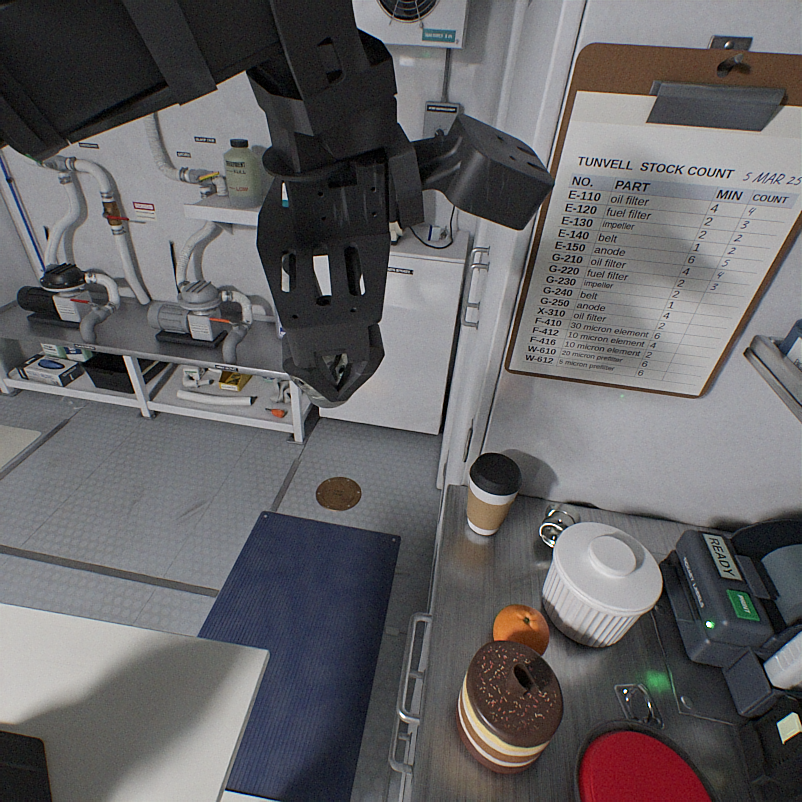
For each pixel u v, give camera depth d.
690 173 0.413
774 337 0.471
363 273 0.212
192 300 1.913
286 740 1.187
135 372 2.023
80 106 0.147
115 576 1.525
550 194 0.444
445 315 1.742
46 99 0.142
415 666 1.351
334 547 1.656
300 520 1.743
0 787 0.390
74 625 0.509
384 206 0.219
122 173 1.983
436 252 1.655
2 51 0.130
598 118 0.403
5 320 2.151
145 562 1.573
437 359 1.859
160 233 2.114
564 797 0.410
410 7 1.383
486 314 0.725
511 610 0.500
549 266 0.482
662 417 0.578
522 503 0.681
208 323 1.988
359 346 0.204
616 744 0.416
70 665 0.476
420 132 1.710
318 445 2.083
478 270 1.308
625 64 0.379
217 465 1.952
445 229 1.734
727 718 0.465
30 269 2.359
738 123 0.385
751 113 0.377
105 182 1.942
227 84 1.715
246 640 1.382
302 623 1.432
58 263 2.309
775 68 0.365
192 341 2.046
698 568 0.511
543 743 0.384
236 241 2.070
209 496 1.816
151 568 1.557
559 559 0.499
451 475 1.102
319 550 1.642
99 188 1.952
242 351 2.041
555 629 0.532
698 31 0.369
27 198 2.132
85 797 0.395
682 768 0.404
